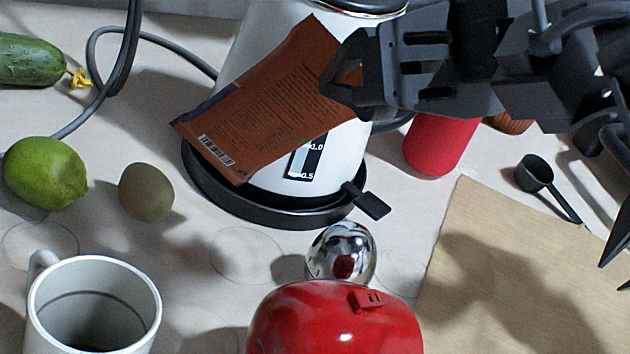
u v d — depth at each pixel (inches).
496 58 16.05
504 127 39.13
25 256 25.11
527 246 33.11
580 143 40.07
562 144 40.22
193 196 29.39
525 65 15.75
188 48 36.42
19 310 23.61
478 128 38.91
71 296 21.61
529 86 15.89
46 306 21.07
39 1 35.67
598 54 14.30
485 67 17.52
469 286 30.20
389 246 30.63
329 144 28.14
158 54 35.36
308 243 29.40
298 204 29.40
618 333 30.74
